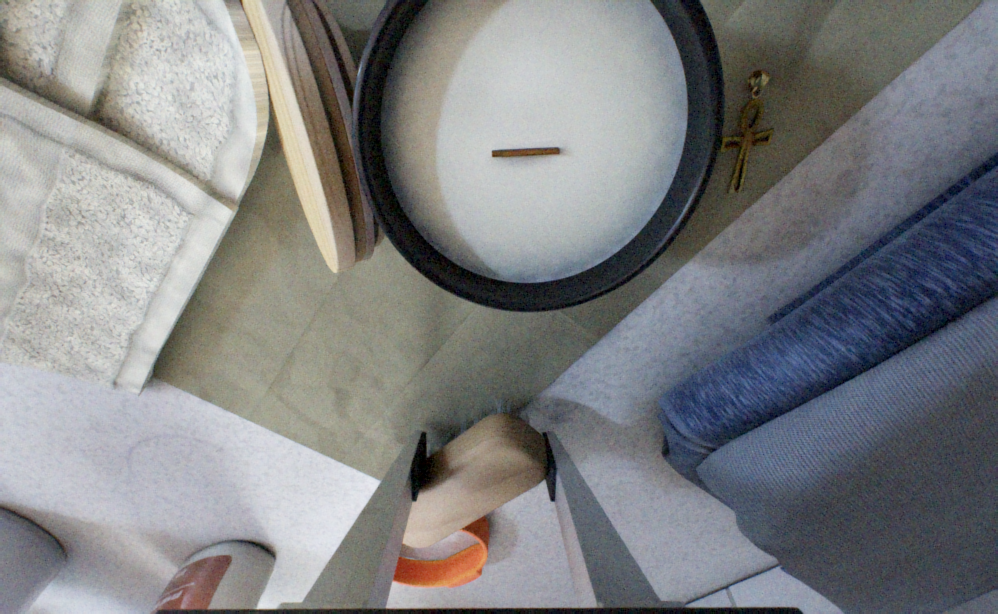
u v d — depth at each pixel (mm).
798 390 139
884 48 123
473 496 188
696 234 155
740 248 158
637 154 84
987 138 136
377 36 66
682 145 83
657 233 87
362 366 193
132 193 134
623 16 72
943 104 131
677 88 78
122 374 179
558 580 297
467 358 189
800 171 143
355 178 89
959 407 116
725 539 265
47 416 217
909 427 117
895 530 150
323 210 94
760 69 126
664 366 190
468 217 92
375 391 201
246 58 102
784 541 145
